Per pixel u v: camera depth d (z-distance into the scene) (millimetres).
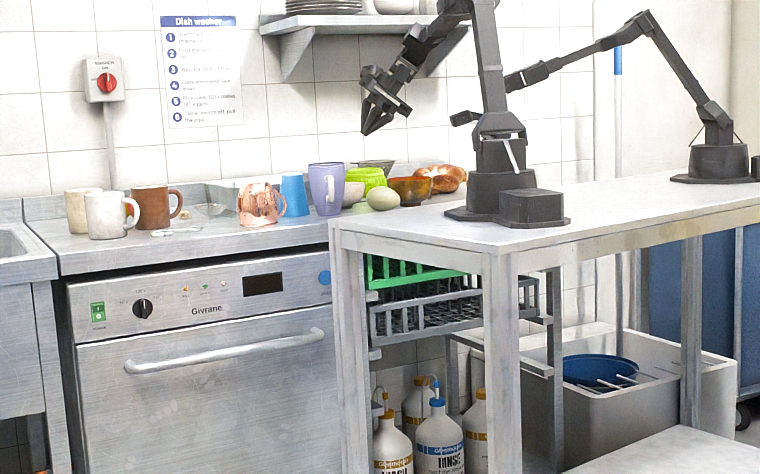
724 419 2582
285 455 1923
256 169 2479
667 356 2817
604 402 2350
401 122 2676
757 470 2023
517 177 1579
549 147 2950
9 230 2060
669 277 3032
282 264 1865
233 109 2425
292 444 1928
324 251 1910
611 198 1801
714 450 2144
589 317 3125
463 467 2252
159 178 2355
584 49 1983
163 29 2311
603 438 2368
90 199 1789
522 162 1630
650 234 1536
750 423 2947
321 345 1931
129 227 1818
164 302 1756
